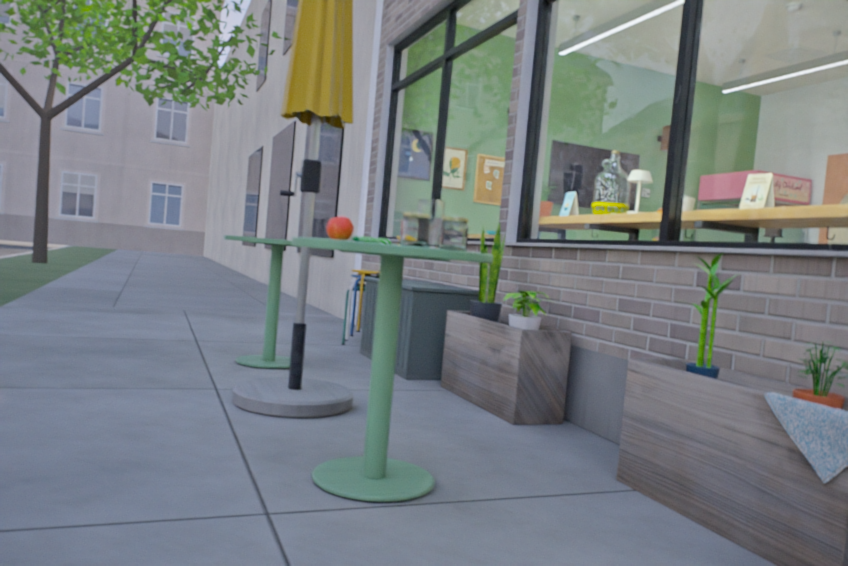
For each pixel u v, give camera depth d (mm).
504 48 6688
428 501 1921
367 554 1550
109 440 2219
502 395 3023
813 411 1616
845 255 1873
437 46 6419
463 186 6599
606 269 2904
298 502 1828
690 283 2449
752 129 8000
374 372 2009
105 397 2780
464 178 6597
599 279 2944
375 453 2010
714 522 1877
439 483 2083
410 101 6356
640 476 2164
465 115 6580
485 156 6672
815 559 1594
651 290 2636
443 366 3636
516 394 2918
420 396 3352
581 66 7041
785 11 5508
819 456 1593
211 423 2531
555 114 6964
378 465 2014
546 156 6959
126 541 1509
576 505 1995
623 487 2202
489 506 1924
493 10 6048
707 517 1901
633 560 1645
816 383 1740
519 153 3741
